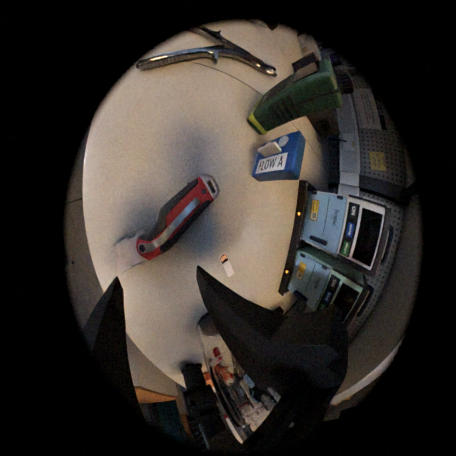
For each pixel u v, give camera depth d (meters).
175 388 0.476
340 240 0.153
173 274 0.117
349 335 0.253
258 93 0.102
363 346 0.125
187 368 0.163
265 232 0.189
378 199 0.178
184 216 0.091
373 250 0.091
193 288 0.139
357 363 0.101
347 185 0.272
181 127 0.077
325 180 0.319
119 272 0.063
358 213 0.116
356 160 0.212
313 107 0.052
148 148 0.065
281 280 0.276
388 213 0.061
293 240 0.240
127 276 0.079
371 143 0.141
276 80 0.104
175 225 0.087
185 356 0.162
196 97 0.069
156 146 0.069
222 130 0.102
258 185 0.154
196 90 0.065
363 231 0.109
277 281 0.267
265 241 0.195
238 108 0.100
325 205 0.176
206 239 0.133
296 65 0.088
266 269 0.222
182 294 0.130
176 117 0.069
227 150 0.114
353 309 0.114
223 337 0.051
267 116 0.090
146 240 0.075
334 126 0.152
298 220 0.225
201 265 0.137
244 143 0.123
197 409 0.074
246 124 0.114
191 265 0.129
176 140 0.079
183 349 0.154
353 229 0.127
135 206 0.074
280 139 0.100
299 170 0.092
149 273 0.097
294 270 0.255
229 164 0.122
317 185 0.278
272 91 0.071
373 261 0.091
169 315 0.124
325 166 0.298
